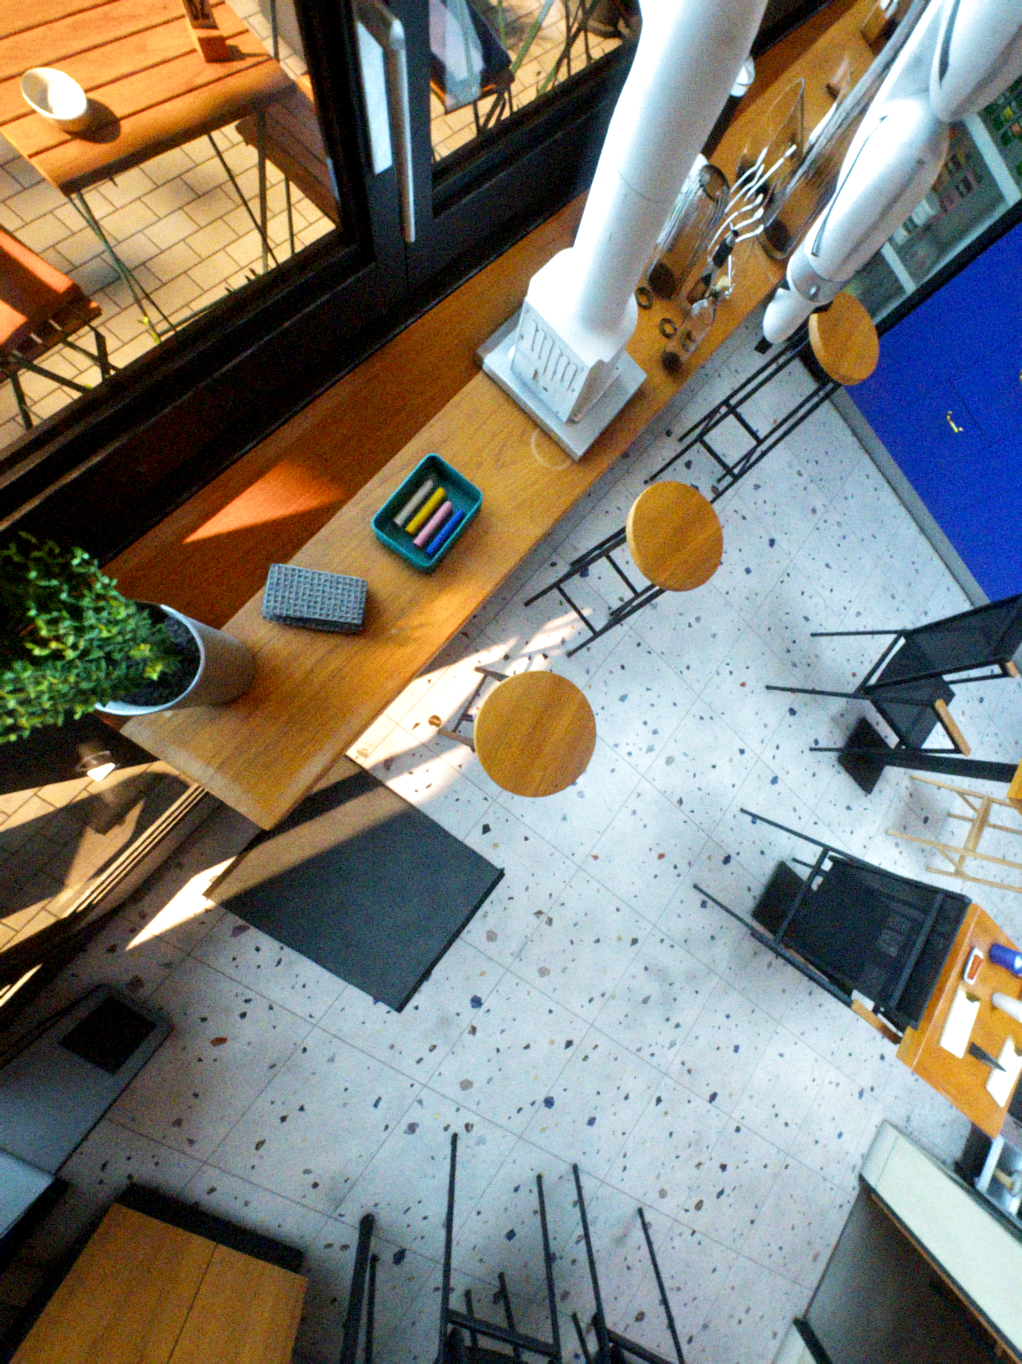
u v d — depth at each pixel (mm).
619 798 1633
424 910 1380
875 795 2100
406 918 1362
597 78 385
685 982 1697
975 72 235
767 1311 1772
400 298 373
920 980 963
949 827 2284
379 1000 1326
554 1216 1485
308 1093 1258
